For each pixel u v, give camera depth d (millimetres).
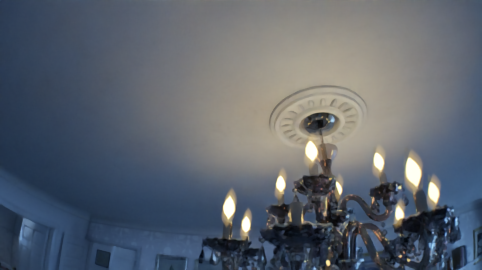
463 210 1758
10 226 2979
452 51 344
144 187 1358
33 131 797
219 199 1461
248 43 448
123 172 1156
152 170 1097
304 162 929
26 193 1778
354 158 875
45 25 346
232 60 493
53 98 600
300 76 522
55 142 887
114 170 1141
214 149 870
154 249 2432
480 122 536
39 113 672
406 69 445
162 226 2550
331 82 528
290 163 943
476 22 213
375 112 609
